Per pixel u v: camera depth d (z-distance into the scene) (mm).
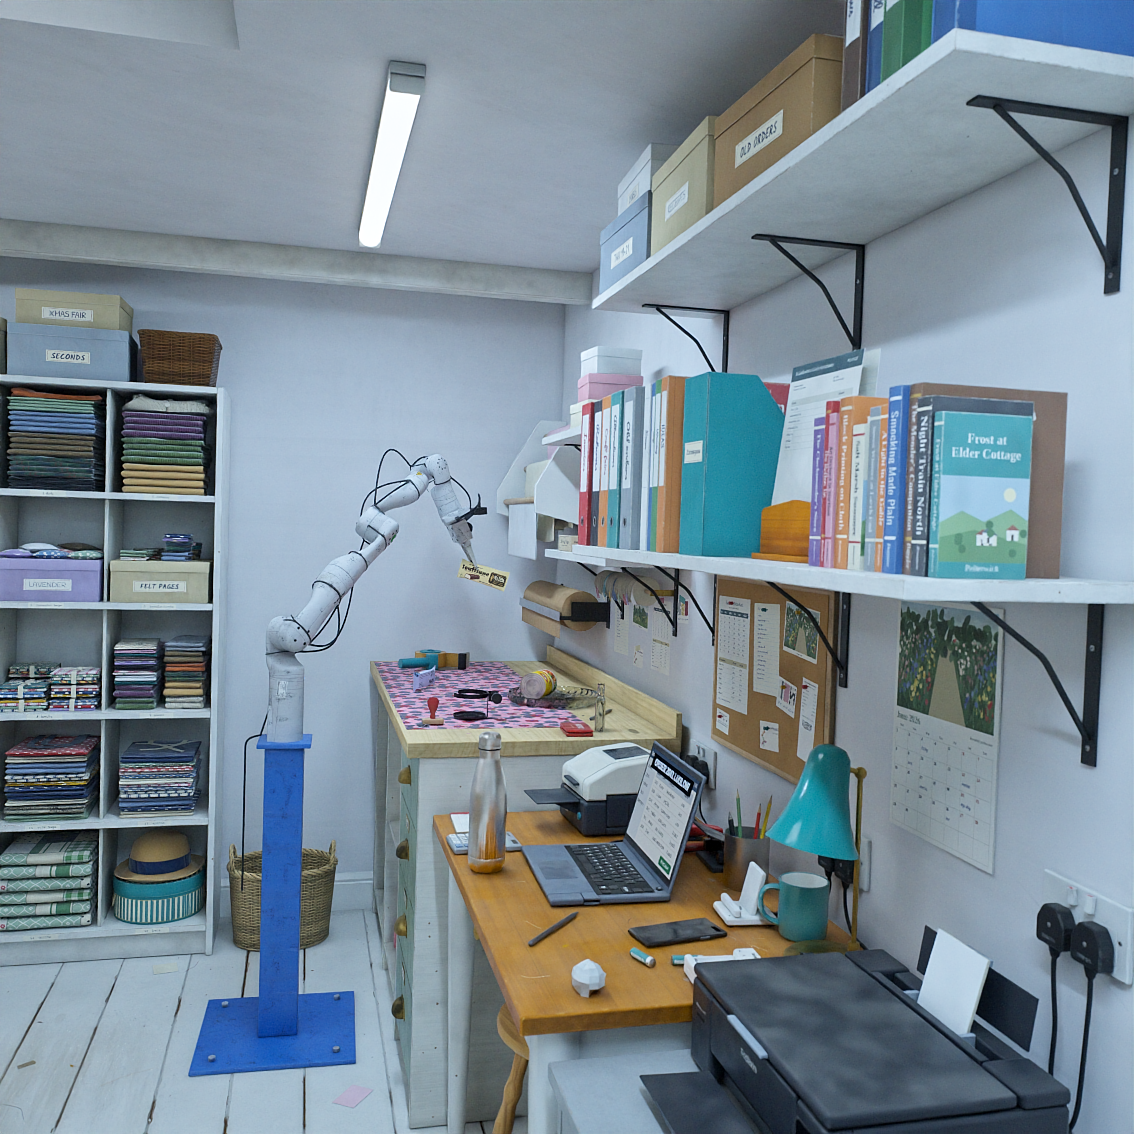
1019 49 1101
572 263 3451
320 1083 2652
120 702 3347
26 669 3395
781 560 1595
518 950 1662
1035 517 1223
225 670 3710
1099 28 1151
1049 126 1276
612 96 2102
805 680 1963
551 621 3384
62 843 3414
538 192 2724
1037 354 1385
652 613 2883
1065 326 1336
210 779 3375
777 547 1635
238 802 3739
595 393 2766
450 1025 2361
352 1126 2470
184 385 3312
